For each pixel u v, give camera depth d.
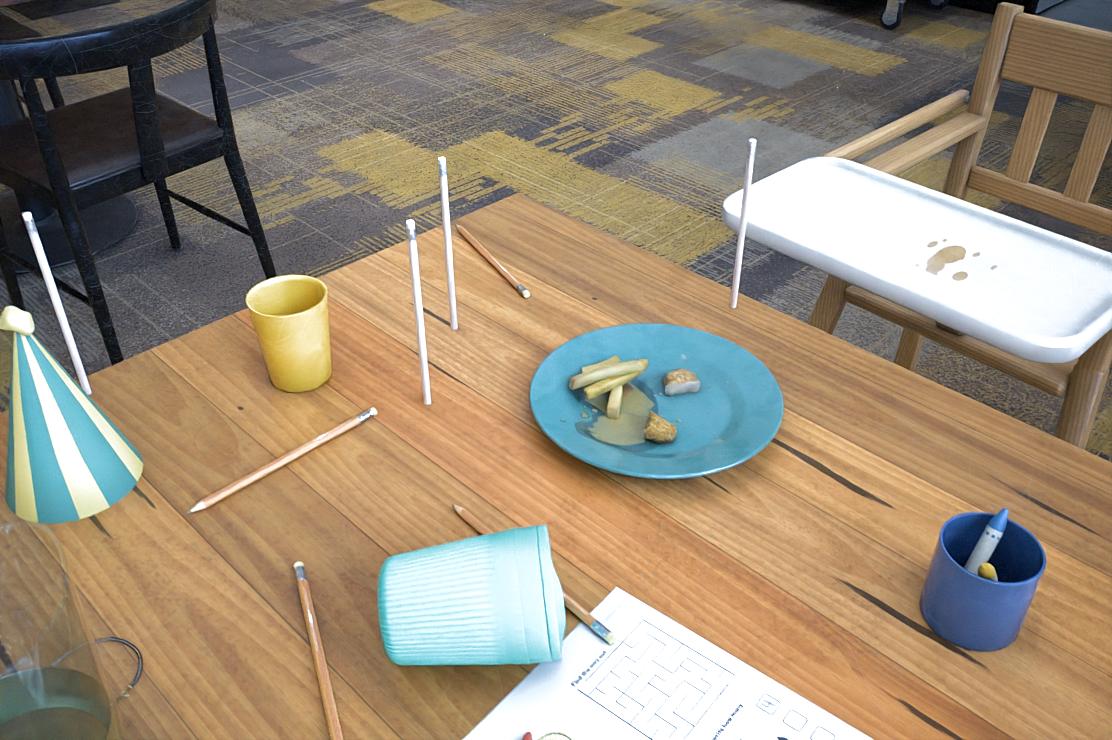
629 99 3.607
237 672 0.696
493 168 3.128
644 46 4.087
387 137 3.328
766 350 1.014
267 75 3.812
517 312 1.073
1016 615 0.689
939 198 1.229
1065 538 0.800
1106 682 0.688
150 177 2.104
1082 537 0.801
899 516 0.820
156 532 0.806
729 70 3.854
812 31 4.246
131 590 0.756
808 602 0.746
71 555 0.786
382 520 0.817
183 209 2.901
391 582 0.664
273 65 3.904
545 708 0.670
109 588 0.758
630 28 4.281
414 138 3.321
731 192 2.989
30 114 1.879
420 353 0.908
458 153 3.222
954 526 0.725
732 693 0.680
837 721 0.662
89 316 2.436
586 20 4.374
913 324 1.363
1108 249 2.704
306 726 0.661
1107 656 0.706
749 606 0.743
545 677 0.691
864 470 0.866
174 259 2.663
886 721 0.664
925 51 4.034
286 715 0.668
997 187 1.532
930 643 0.716
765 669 0.697
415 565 0.672
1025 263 1.120
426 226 2.815
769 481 0.855
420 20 4.376
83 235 2.035
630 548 0.791
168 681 0.690
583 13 4.458
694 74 3.818
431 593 0.655
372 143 3.287
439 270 1.146
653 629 0.724
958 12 4.466
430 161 3.172
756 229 1.171
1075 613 0.738
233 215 2.870
